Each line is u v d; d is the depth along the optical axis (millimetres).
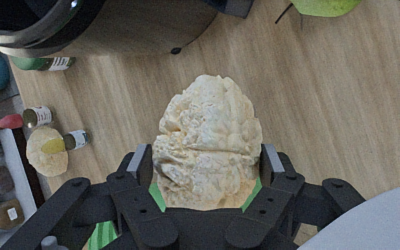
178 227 128
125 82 571
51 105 664
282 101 456
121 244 120
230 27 471
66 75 631
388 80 396
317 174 452
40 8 468
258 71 464
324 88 429
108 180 160
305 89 440
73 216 158
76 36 312
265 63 457
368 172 424
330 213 151
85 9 296
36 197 2054
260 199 133
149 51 459
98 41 341
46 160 609
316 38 423
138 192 140
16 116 598
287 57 443
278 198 134
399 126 400
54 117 666
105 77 589
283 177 159
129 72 564
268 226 114
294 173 159
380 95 403
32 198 1994
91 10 299
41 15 467
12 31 323
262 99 468
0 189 1960
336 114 428
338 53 415
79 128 640
